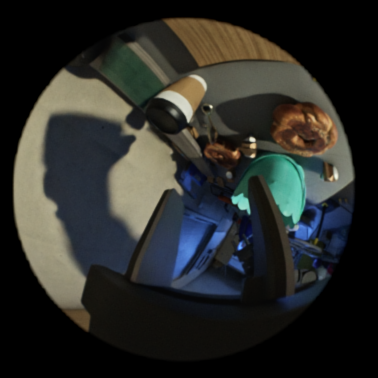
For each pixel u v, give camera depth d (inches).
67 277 9.90
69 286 9.85
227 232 119.84
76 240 11.95
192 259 63.74
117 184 15.75
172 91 4.38
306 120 2.46
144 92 7.47
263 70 2.53
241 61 2.73
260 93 4.02
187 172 21.26
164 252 2.22
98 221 14.76
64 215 9.97
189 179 22.29
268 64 2.01
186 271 62.28
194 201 35.07
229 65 3.33
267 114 5.06
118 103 10.95
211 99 6.59
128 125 13.56
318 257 37.73
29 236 4.39
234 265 143.28
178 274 58.94
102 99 9.08
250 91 4.32
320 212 40.41
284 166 6.75
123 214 18.23
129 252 21.92
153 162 19.43
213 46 2.19
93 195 13.19
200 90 5.06
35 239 5.39
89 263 14.31
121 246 19.75
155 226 2.15
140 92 7.58
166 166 22.00
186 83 4.54
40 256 5.63
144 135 16.13
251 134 7.53
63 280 8.91
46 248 7.07
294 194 6.02
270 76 2.60
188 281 84.66
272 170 7.24
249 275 14.72
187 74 5.11
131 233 20.88
